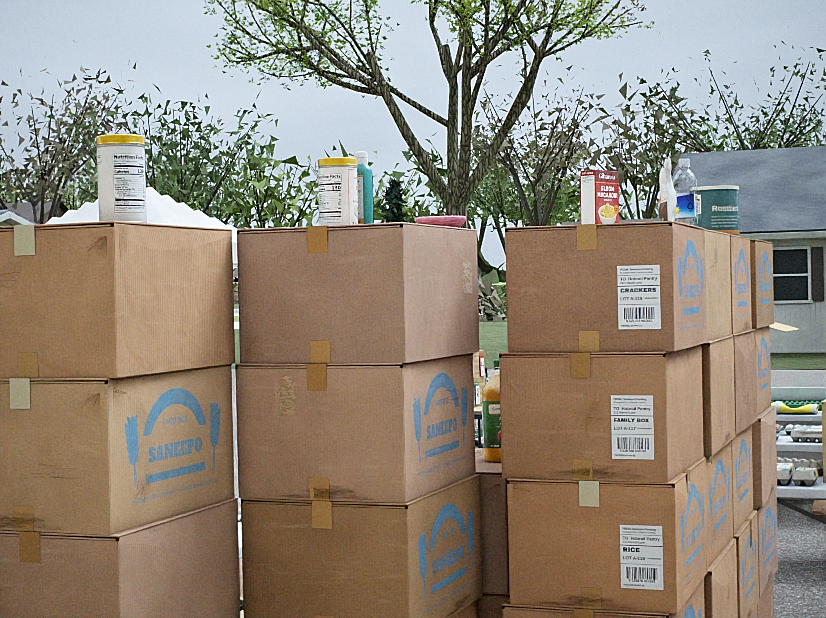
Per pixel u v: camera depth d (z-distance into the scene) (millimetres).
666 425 3316
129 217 2877
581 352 3391
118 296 2773
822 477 6825
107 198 2876
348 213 3473
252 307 3215
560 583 3408
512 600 3450
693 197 4162
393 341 3092
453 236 3387
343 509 3134
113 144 2870
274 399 3192
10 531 2843
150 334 2884
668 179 3613
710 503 3879
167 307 2949
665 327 3326
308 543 3165
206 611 3080
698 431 3710
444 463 3335
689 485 3510
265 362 3206
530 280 3437
